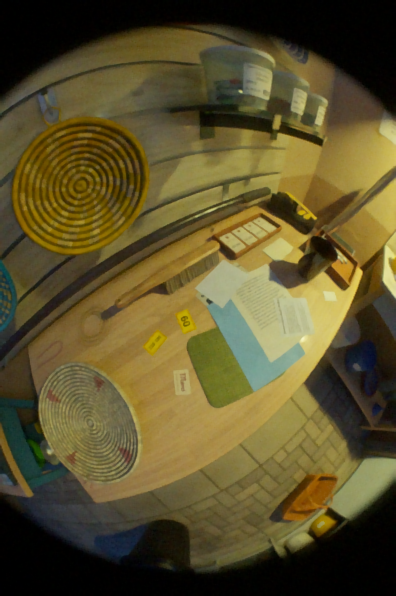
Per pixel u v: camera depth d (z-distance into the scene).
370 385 0.626
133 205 0.230
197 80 0.116
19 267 0.202
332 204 0.646
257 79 0.069
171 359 0.315
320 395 0.866
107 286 0.411
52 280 0.281
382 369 0.647
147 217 0.337
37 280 0.251
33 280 0.244
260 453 0.732
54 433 0.197
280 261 0.417
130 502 0.526
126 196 0.218
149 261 0.441
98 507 0.433
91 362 0.315
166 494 0.596
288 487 0.512
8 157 0.070
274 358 0.296
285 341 0.312
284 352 0.300
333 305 0.340
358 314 0.814
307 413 0.821
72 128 0.092
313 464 0.575
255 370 0.290
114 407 0.245
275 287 0.377
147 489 0.173
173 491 0.613
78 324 0.362
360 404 0.597
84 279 0.289
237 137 0.270
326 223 0.763
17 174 0.083
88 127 0.104
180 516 0.465
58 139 0.094
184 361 0.312
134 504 0.518
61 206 0.175
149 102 0.134
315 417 0.788
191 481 0.661
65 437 0.205
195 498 0.573
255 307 0.354
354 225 0.586
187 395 0.279
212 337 0.330
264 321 0.336
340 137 0.312
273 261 0.417
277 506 0.417
